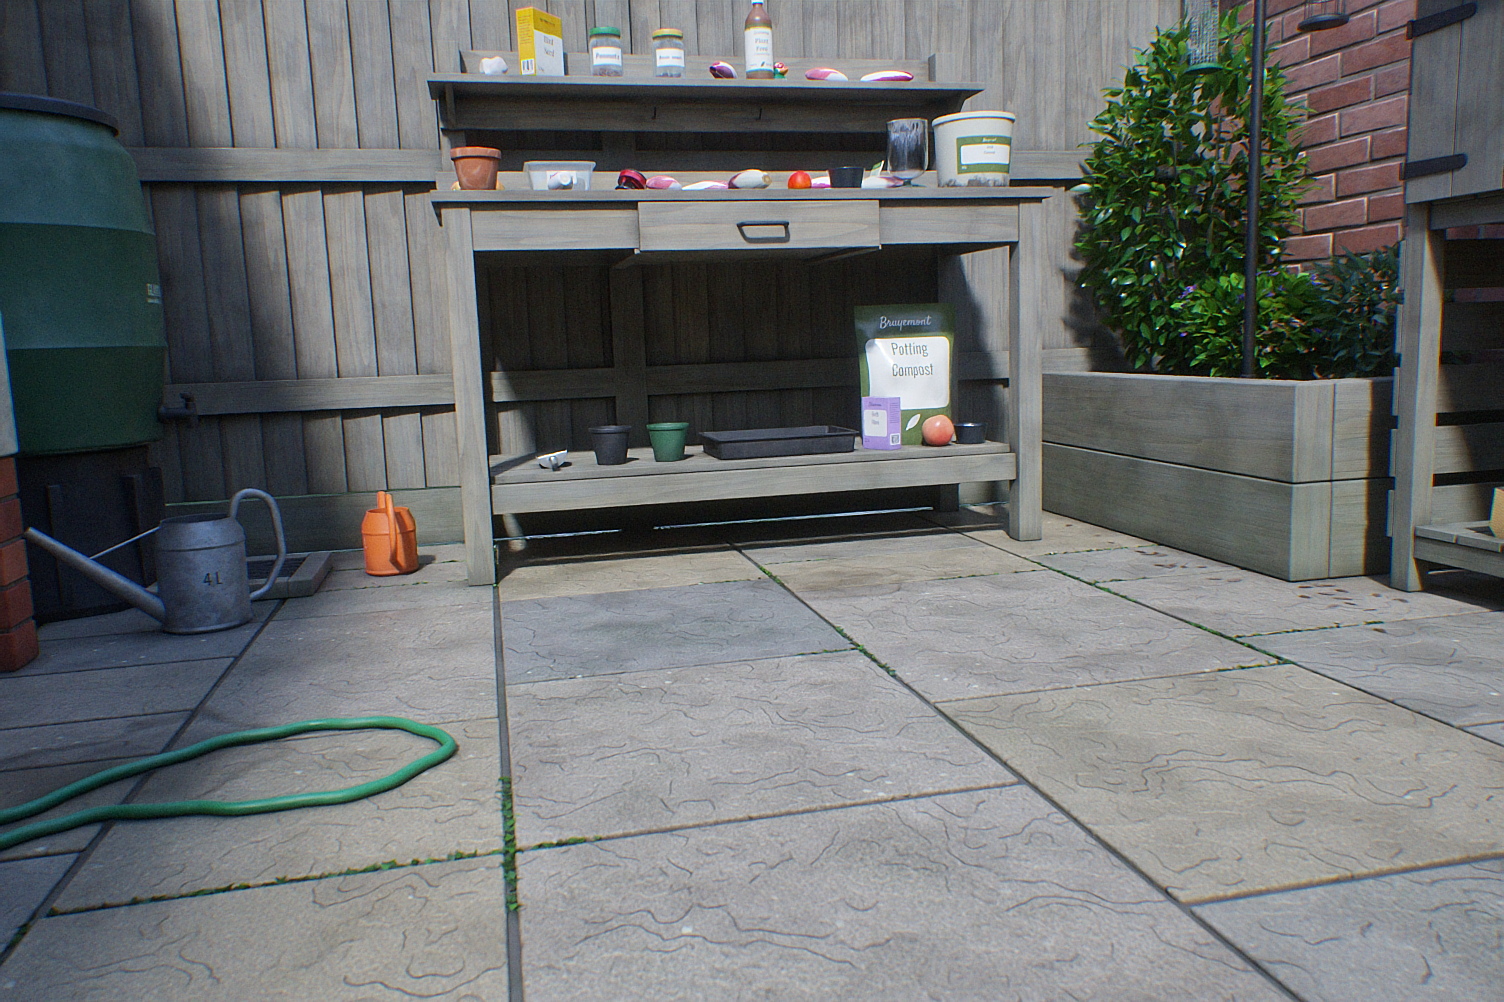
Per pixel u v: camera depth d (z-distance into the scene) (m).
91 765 1.492
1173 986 0.911
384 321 2.972
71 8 2.717
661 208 2.479
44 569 2.300
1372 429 2.265
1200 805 1.245
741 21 3.085
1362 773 1.319
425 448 3.038
